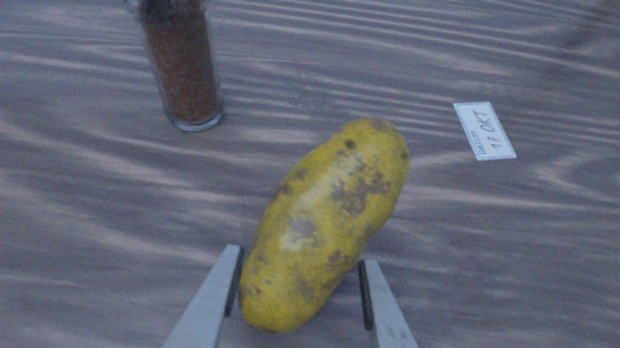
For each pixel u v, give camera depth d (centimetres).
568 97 32.3
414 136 28.5
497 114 30.4
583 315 22.2
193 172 25.3
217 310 13.2
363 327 20.9
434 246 23.8
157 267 21.7
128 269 21.5
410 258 23.3
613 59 35.8
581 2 40.8
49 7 33.1
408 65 32.7
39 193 23.5
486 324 21.5
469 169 27.2
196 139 26.7
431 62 33.1
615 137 30.2
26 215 22.7
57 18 32.4
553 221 25.5
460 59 33.7
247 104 28.8
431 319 21.4
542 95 32.1
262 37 33.0
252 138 27.1
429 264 23.1
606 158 28.9
